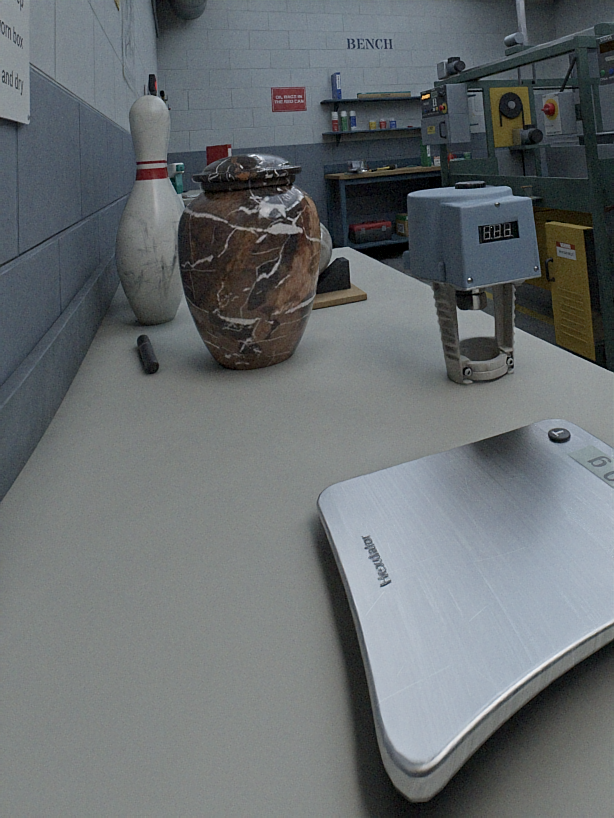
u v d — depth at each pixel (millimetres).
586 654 274
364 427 516
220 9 5686
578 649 273
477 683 260
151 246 882
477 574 306
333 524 353
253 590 334
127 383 656
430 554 321
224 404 584
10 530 429
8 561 403
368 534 341
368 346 736
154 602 341
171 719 292
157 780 279
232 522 390
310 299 717
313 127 5913
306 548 359
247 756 274
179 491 431
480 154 6658
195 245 663
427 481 393
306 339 782
